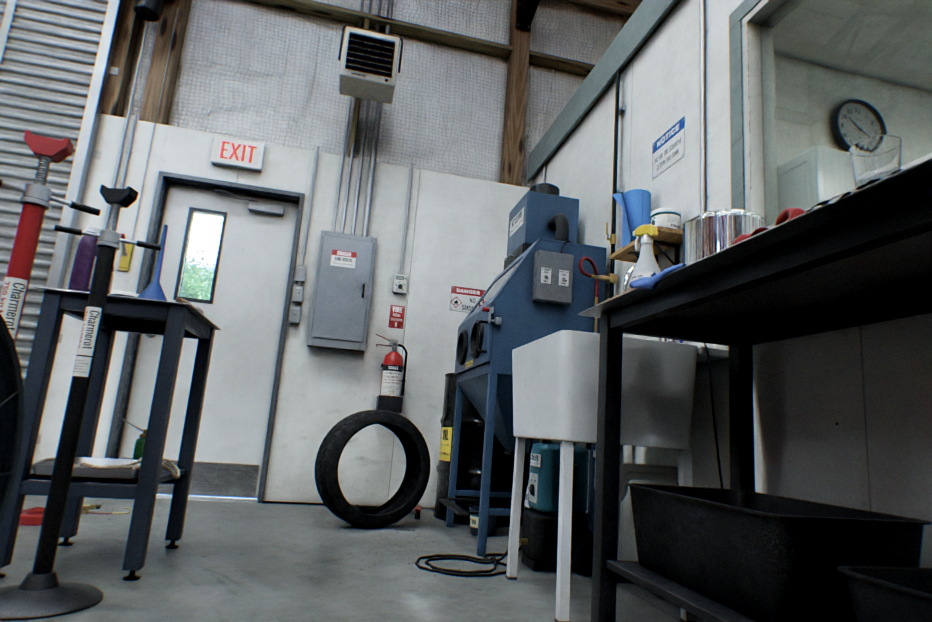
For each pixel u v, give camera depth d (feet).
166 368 6.225
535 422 6.519
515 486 7.159
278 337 12.668
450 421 11.482
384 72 12.404
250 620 4.951
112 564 6.378
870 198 2.698
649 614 5.991
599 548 5.037
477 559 7.932
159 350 12.063
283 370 12.301
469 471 11.022
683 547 4.260
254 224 12.956
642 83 9.138
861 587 2.983
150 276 12.197
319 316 12.321
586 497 7.813
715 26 7.331
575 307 9.191
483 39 14.844
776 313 5.028
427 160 14.342
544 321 9.025
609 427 5.222
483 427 11.167
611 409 5.257
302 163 13.155
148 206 12.218
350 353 12.691
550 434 6.049
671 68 8.297
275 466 11.945
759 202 6.287
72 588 5.121
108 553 6.839
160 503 10.741
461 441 11.248
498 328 8.828
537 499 7.751
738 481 5.470
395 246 13.341
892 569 3.219
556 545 7.545
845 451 4.769
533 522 7.651
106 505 10.099
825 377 5.051
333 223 12.918
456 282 13.541
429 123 14.488
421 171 13.804
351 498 12.189
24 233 4.454
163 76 12.792
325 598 5.721
